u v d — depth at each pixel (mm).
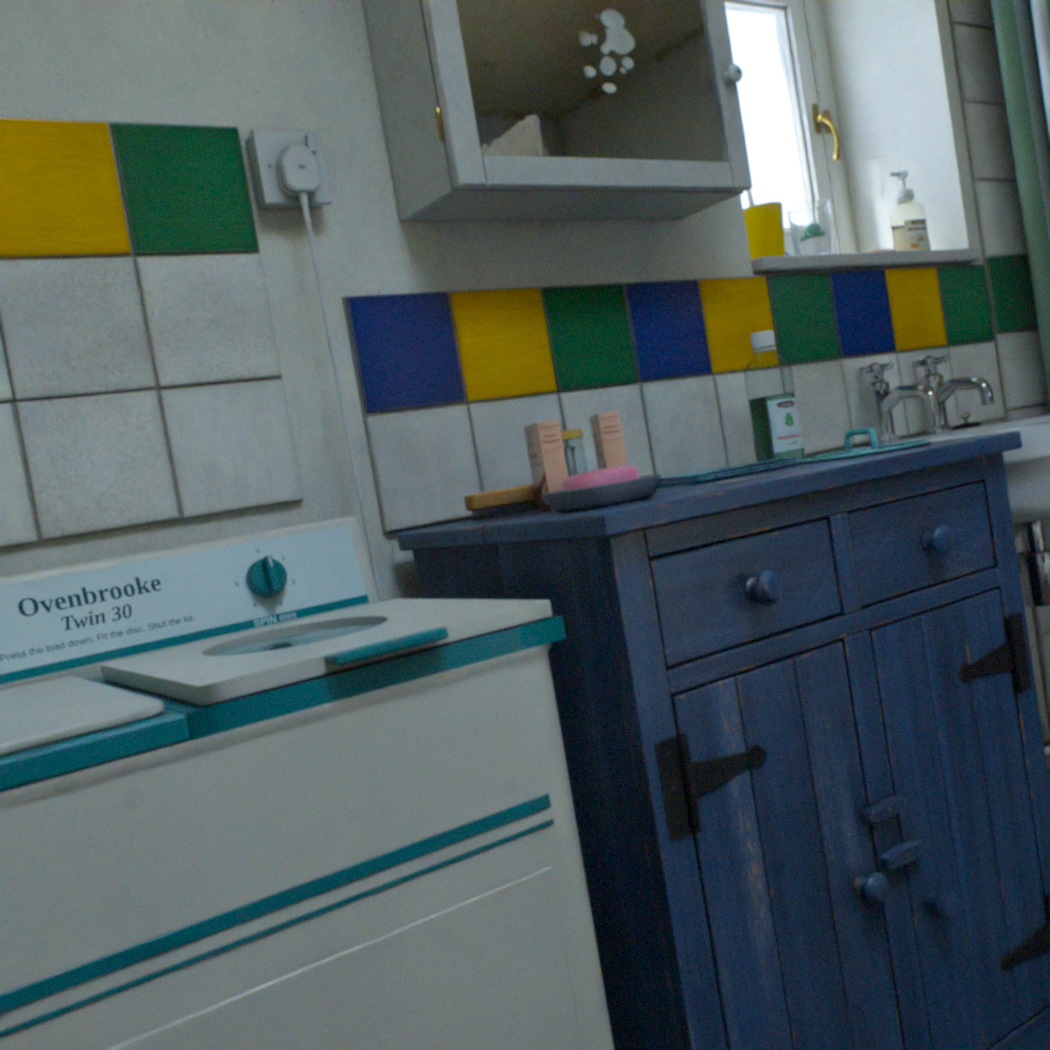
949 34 2128
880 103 2235
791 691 1196
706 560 1138
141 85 1265
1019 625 1430
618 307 1628
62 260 1199
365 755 859
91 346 1212
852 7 2250
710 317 1731
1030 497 1604
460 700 909
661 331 1674
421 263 1459
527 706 945
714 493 1122
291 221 1360
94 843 746
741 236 1791
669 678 1101
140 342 1242
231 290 1303
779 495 1173
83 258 1216
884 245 2284
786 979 1173
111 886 751
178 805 778
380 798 865
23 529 1166
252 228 1320
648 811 1089
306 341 1364
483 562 1262
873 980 1248
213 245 1293
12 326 1168
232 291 1304
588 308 1597
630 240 1661
